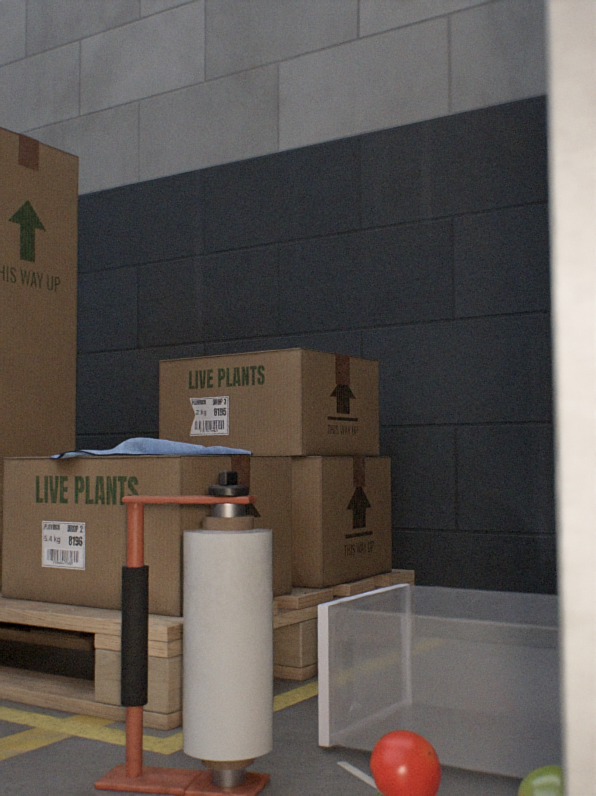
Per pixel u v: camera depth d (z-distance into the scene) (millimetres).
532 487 1908
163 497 1098
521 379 1933
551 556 1880
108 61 2616
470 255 2007
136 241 2524
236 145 2360
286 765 1160
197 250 2409
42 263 1844
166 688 1314
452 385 2013
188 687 1057
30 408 1803
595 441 266
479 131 2012
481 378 1979
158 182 2493
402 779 979
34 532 1575
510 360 1947
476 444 1977
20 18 2824
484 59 2015
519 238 1951
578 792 264
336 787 1080
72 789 1078
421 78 2093
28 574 1577
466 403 1994
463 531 1982
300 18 2277
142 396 2482
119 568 1463
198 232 2411
